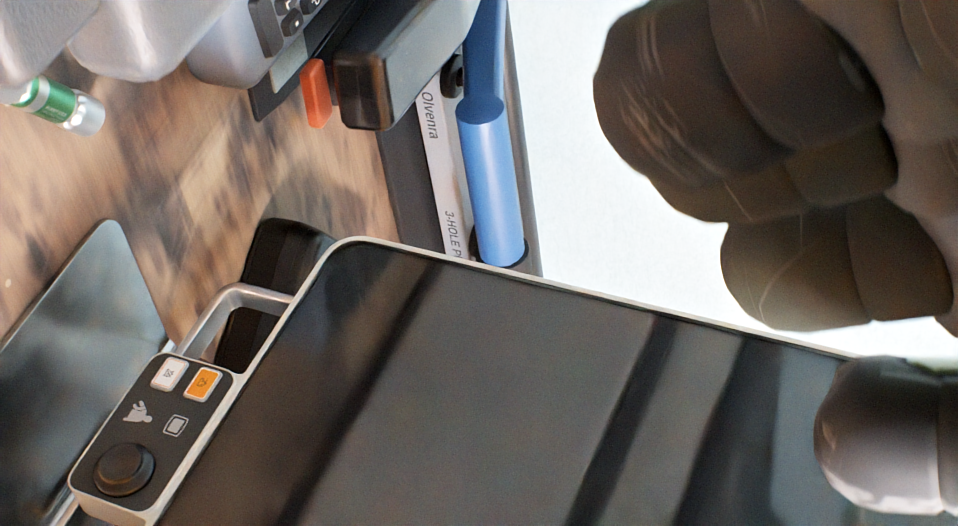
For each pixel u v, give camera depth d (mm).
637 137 81
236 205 548
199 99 507
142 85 472
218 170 530
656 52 79
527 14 723
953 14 65
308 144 591
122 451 394
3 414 436
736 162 80
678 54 78
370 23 520
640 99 80
